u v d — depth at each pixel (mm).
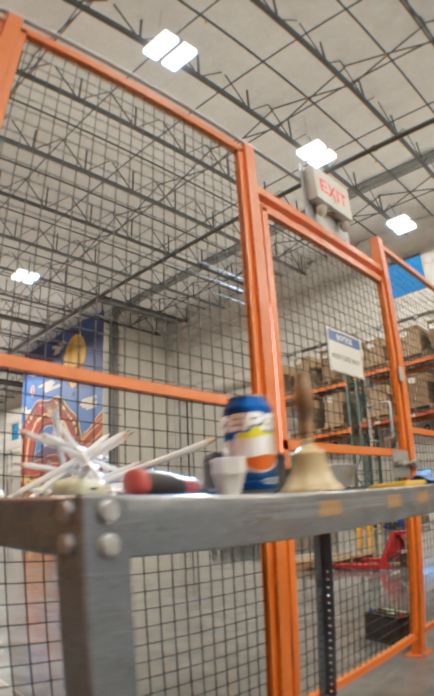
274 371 1877
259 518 490
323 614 1470
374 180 13631
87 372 1323
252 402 611
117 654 340
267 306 1942
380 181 13672
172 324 24022
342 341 2324
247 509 481
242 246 1985
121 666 339
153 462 539
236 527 465
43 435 605
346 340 2354
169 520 412
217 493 625
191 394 1573
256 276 1946
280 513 514
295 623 1658
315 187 2410
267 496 507
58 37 1518
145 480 514
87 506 359
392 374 2701
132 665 346
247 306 1904
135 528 387
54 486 500
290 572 1702
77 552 352
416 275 3377
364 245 17221
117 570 362
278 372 1915
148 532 394
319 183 2442
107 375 1367
